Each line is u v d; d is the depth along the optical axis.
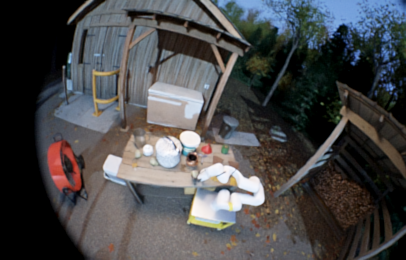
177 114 2.351
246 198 0.827
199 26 1.943
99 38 0.856
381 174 1.225
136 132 0.879
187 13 1.669
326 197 2.228
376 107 0.671
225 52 2.547
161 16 0.974
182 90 2.430
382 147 0.668
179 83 2.605
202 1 1.430
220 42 1.519
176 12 1.556
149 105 1.976
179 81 2.577
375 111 0.709
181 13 1.617
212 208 0.933
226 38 2.321
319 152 1.510
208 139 2.767
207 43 2.284
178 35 1.923
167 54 2.082
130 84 2.028
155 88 1.941
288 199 2.077
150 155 0.905
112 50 1.299
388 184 0.914
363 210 1.162
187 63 2.401
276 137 4.468
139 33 1.459
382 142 0.680
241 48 1.679
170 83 2.510
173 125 2.459
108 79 1.611
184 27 1.193
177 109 2.287
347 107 1.236
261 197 0.789
